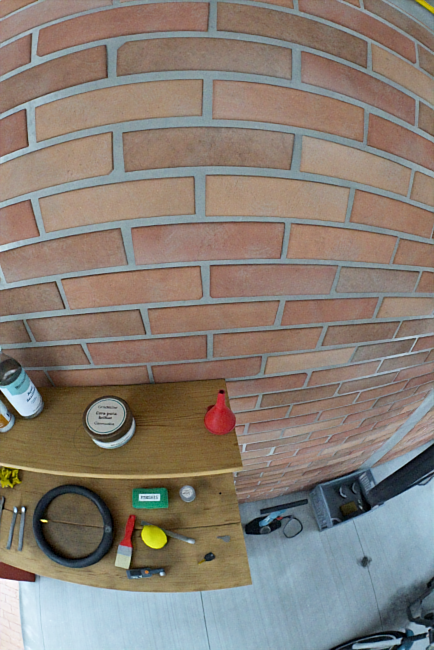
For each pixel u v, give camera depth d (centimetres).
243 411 69.9
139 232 35.8
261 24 16.5
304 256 41.6
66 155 26.4
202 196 34.0
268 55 20.3
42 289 38.7
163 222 35.8
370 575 92.0
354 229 39.2
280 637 67.3
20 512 64.6
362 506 136.1
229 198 34.2
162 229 36.0
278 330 51.8
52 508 69.9
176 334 49.5
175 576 56.5
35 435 43.1
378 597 75.4
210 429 46.9
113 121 24.8
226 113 26.2
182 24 16.1
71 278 38.7
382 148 29.3
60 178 28.2
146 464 41.4
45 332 44.3
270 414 72.2
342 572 99.6
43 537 58.1
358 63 19.6
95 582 50.2
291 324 51.1
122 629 69.4
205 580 55.7
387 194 35.1
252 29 17.2
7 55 11.9
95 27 13.9
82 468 39.2
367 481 152.1
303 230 38.5
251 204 35.1
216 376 58.0
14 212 29.4
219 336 50.6
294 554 116.6
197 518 74.5
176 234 36.8
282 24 16.3
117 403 46.6
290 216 36.8
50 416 47.4
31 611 59.7
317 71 21.6
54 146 25.1
